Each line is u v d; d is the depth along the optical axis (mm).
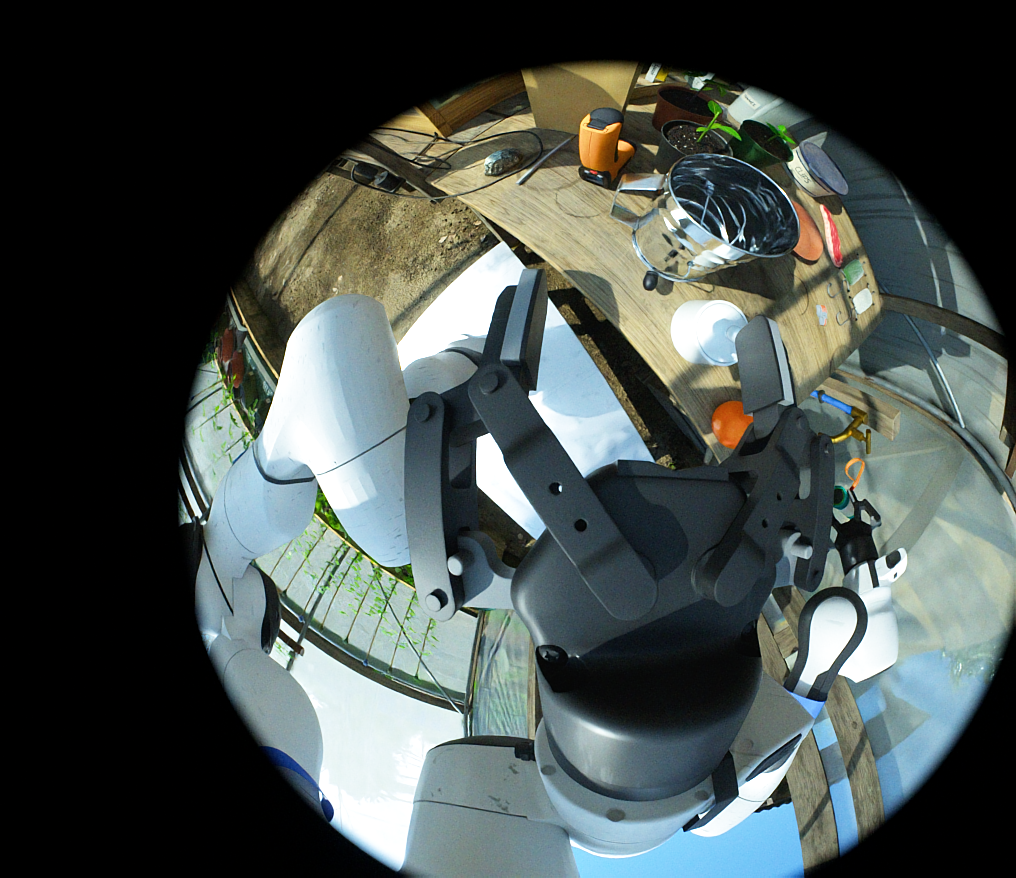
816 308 248
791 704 69
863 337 264
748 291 247
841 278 196
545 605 55
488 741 91
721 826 85
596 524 50
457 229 491
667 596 59
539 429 52
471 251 577
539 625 55
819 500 66
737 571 52
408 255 489
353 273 403
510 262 293
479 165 87
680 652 58
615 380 1013
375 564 1209
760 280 234
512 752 87
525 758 60
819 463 66
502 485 563
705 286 247
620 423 511
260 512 54
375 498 129
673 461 1293
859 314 234
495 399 51
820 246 156
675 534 59
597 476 58
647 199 164
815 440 68
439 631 1424
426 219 398
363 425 108
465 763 65
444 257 560
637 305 263
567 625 56
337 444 95
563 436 513
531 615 54
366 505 125
